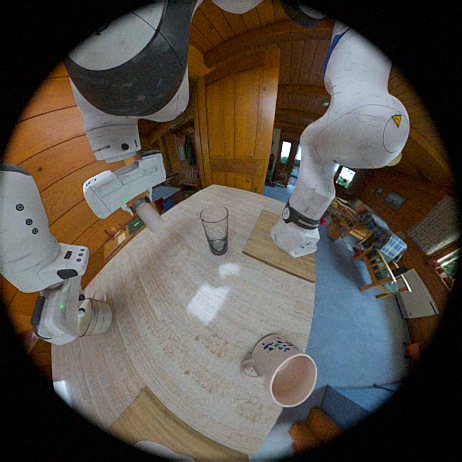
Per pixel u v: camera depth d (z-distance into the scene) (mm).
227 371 62
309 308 136
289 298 170
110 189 82
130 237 398
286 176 3061
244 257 272
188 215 431
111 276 174
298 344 81
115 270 195
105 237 345
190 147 1420
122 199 113
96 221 269
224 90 292
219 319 151
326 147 68
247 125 482
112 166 258
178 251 286
